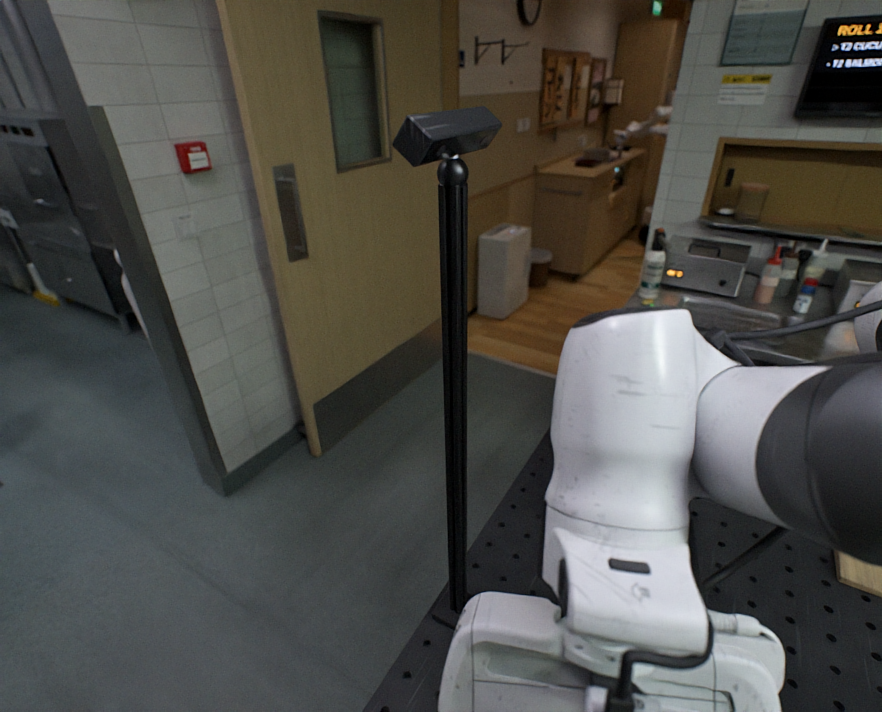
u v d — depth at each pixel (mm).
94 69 1325
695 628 221
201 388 1856
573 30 3906
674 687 286
